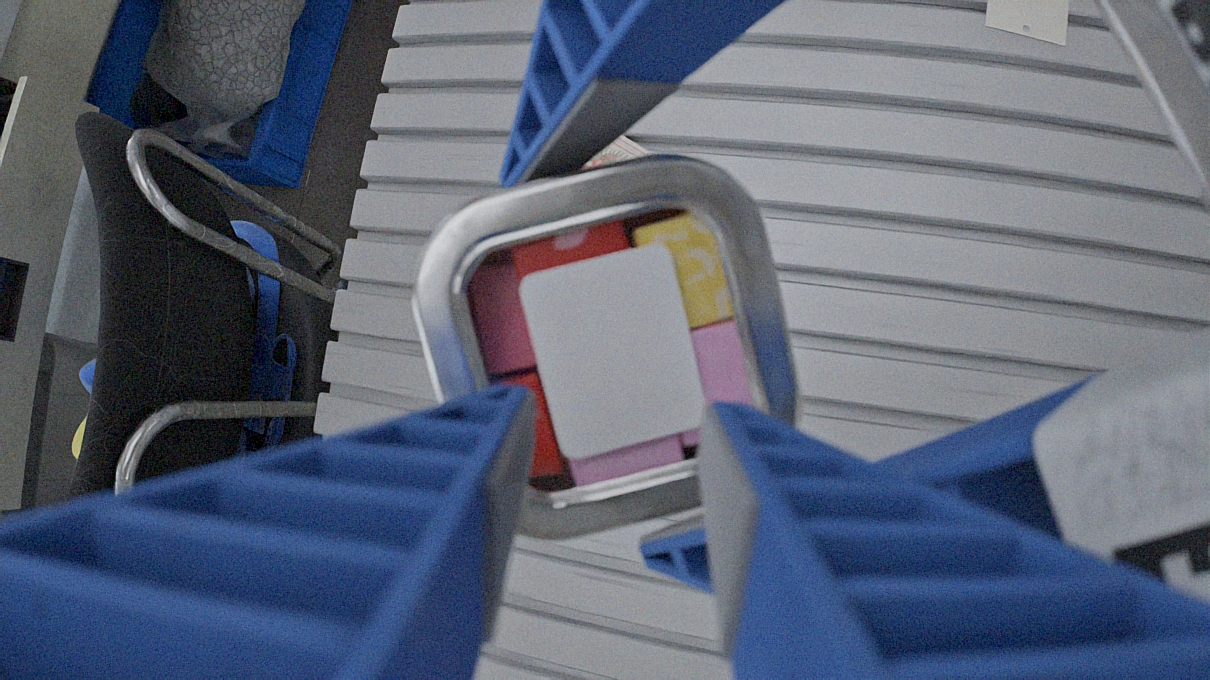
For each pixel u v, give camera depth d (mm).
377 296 505
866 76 426
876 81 424
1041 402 82
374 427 75
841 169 425
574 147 126
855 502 67
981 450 69
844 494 67
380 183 530
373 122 525
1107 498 58
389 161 516
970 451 71
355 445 69
